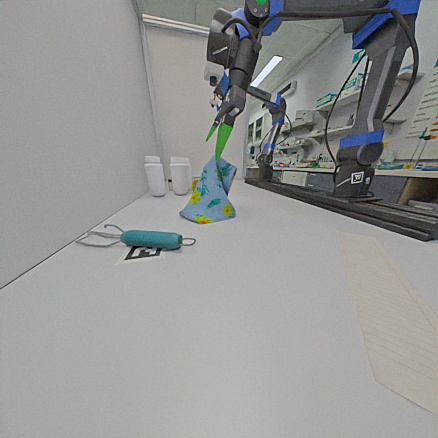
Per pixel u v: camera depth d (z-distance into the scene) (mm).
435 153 1308
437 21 1261
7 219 181
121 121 530
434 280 182
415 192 1165
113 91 489
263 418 83
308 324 132
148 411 85
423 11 1326
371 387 94
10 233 183
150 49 967
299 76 2733
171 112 1115
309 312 142
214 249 248
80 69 337
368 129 360
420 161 1424
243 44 293
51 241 234
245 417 83
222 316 139
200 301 154
